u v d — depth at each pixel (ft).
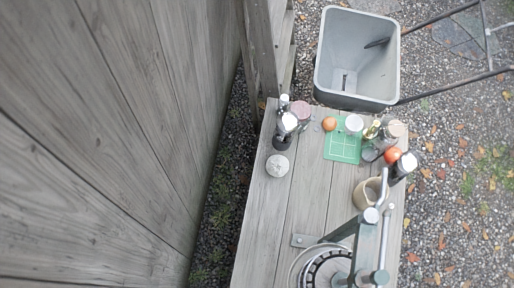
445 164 6.556
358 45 5.783
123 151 2.028
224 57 5.062
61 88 1.273
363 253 2.630
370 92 5.578
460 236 6.101
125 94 1.896
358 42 5.765
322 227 4.383
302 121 4.446
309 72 7.087
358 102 5.016
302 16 7.496
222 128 6.462
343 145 4.732
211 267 5.815
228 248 5.926
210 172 5.973
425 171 6.461
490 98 7.067
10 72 0.973
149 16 1.991
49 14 1.097
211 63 4.189
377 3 7.732
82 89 1.433
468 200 6.326
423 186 6.365
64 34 1.214
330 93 4.874
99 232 1.867
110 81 1.683
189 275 5.742
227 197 6.197
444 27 7.615
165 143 2.895
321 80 5.553
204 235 5.981
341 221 4.412
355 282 2.505
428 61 7.307
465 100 7.027
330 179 4.588
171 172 3.281
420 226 6.149
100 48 1.512
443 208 6.261
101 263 1.955
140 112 2.184
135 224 2.480
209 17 3.567
